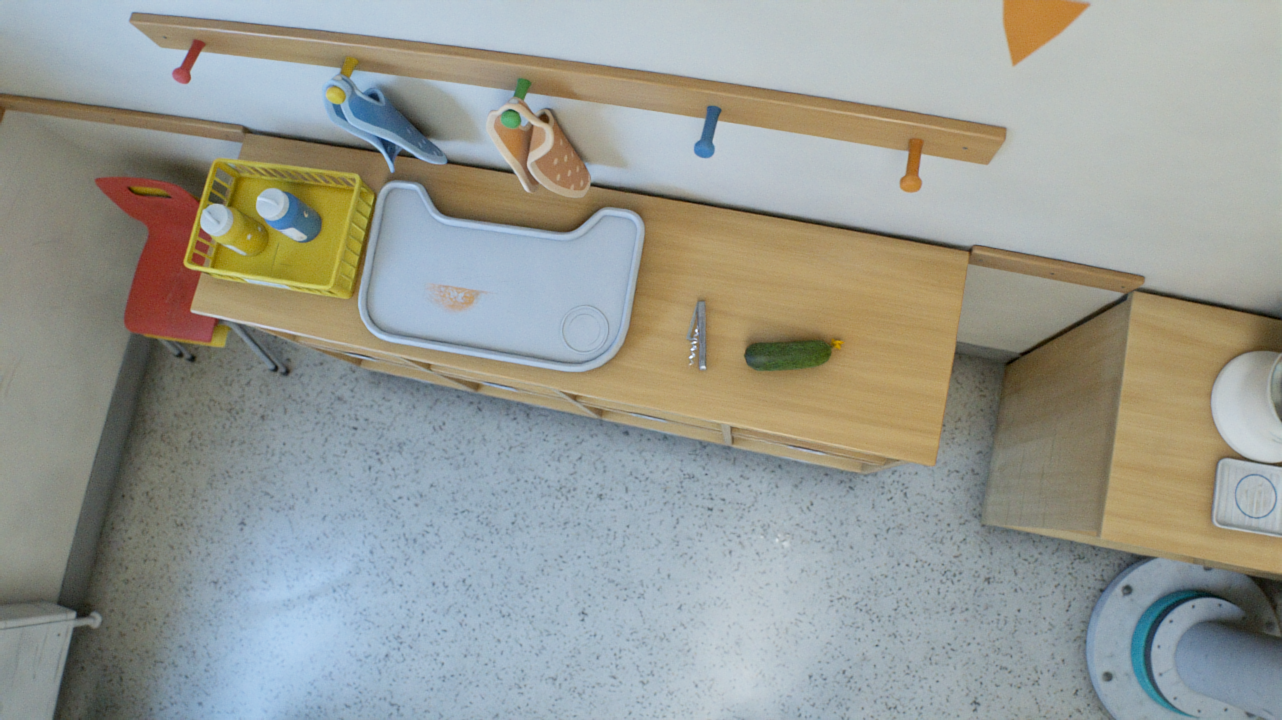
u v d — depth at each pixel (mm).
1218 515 1301
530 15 981
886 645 2039
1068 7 741
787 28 892
